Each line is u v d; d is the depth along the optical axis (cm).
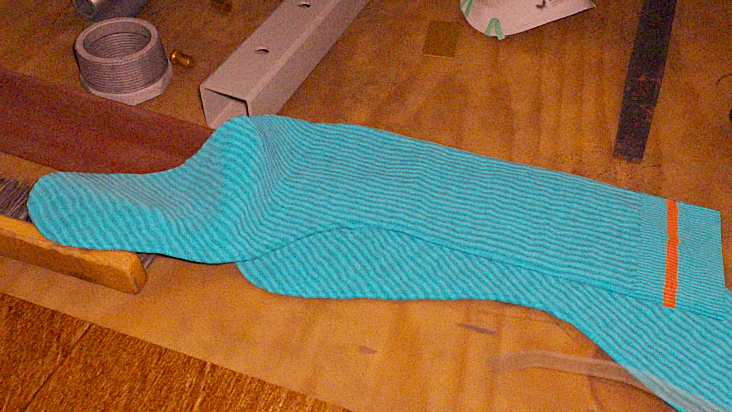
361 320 37.7
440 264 39.9
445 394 34.8
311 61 51.9
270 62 47.2
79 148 46.2
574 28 57.6
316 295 38.4
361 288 38.6
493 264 40.0
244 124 41.5
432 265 39.8
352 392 34.8
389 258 40.1
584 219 41.9
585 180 44.6
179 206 40.5
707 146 47.9
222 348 36.4
